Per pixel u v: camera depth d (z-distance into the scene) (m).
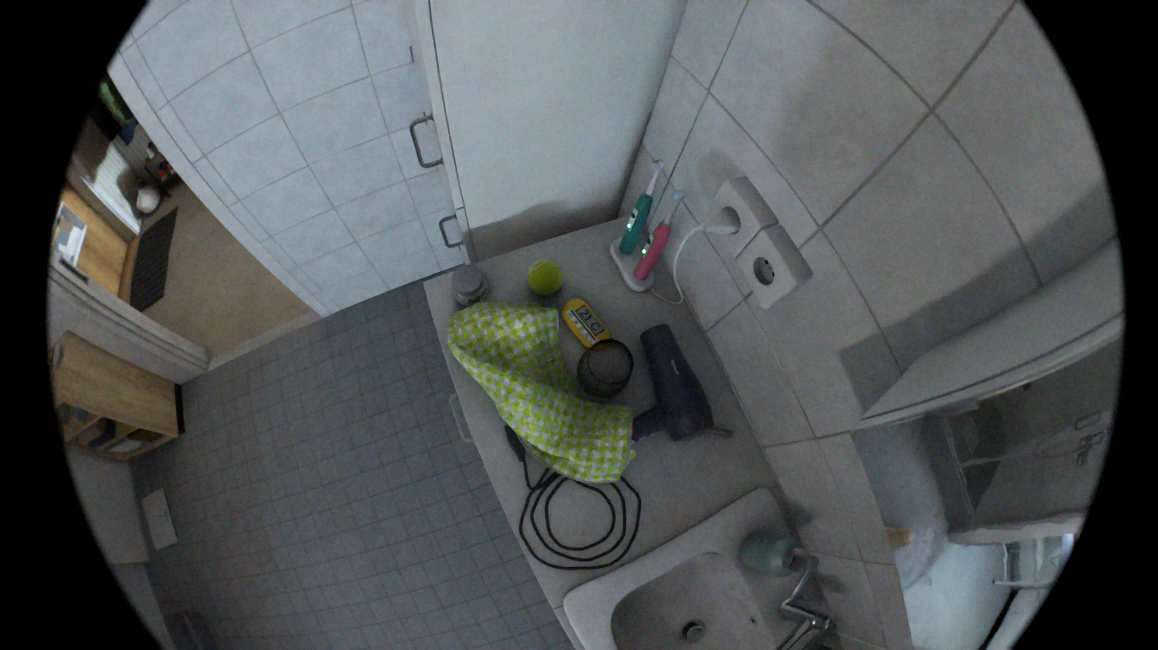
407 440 1.337
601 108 0.555
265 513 1.088
